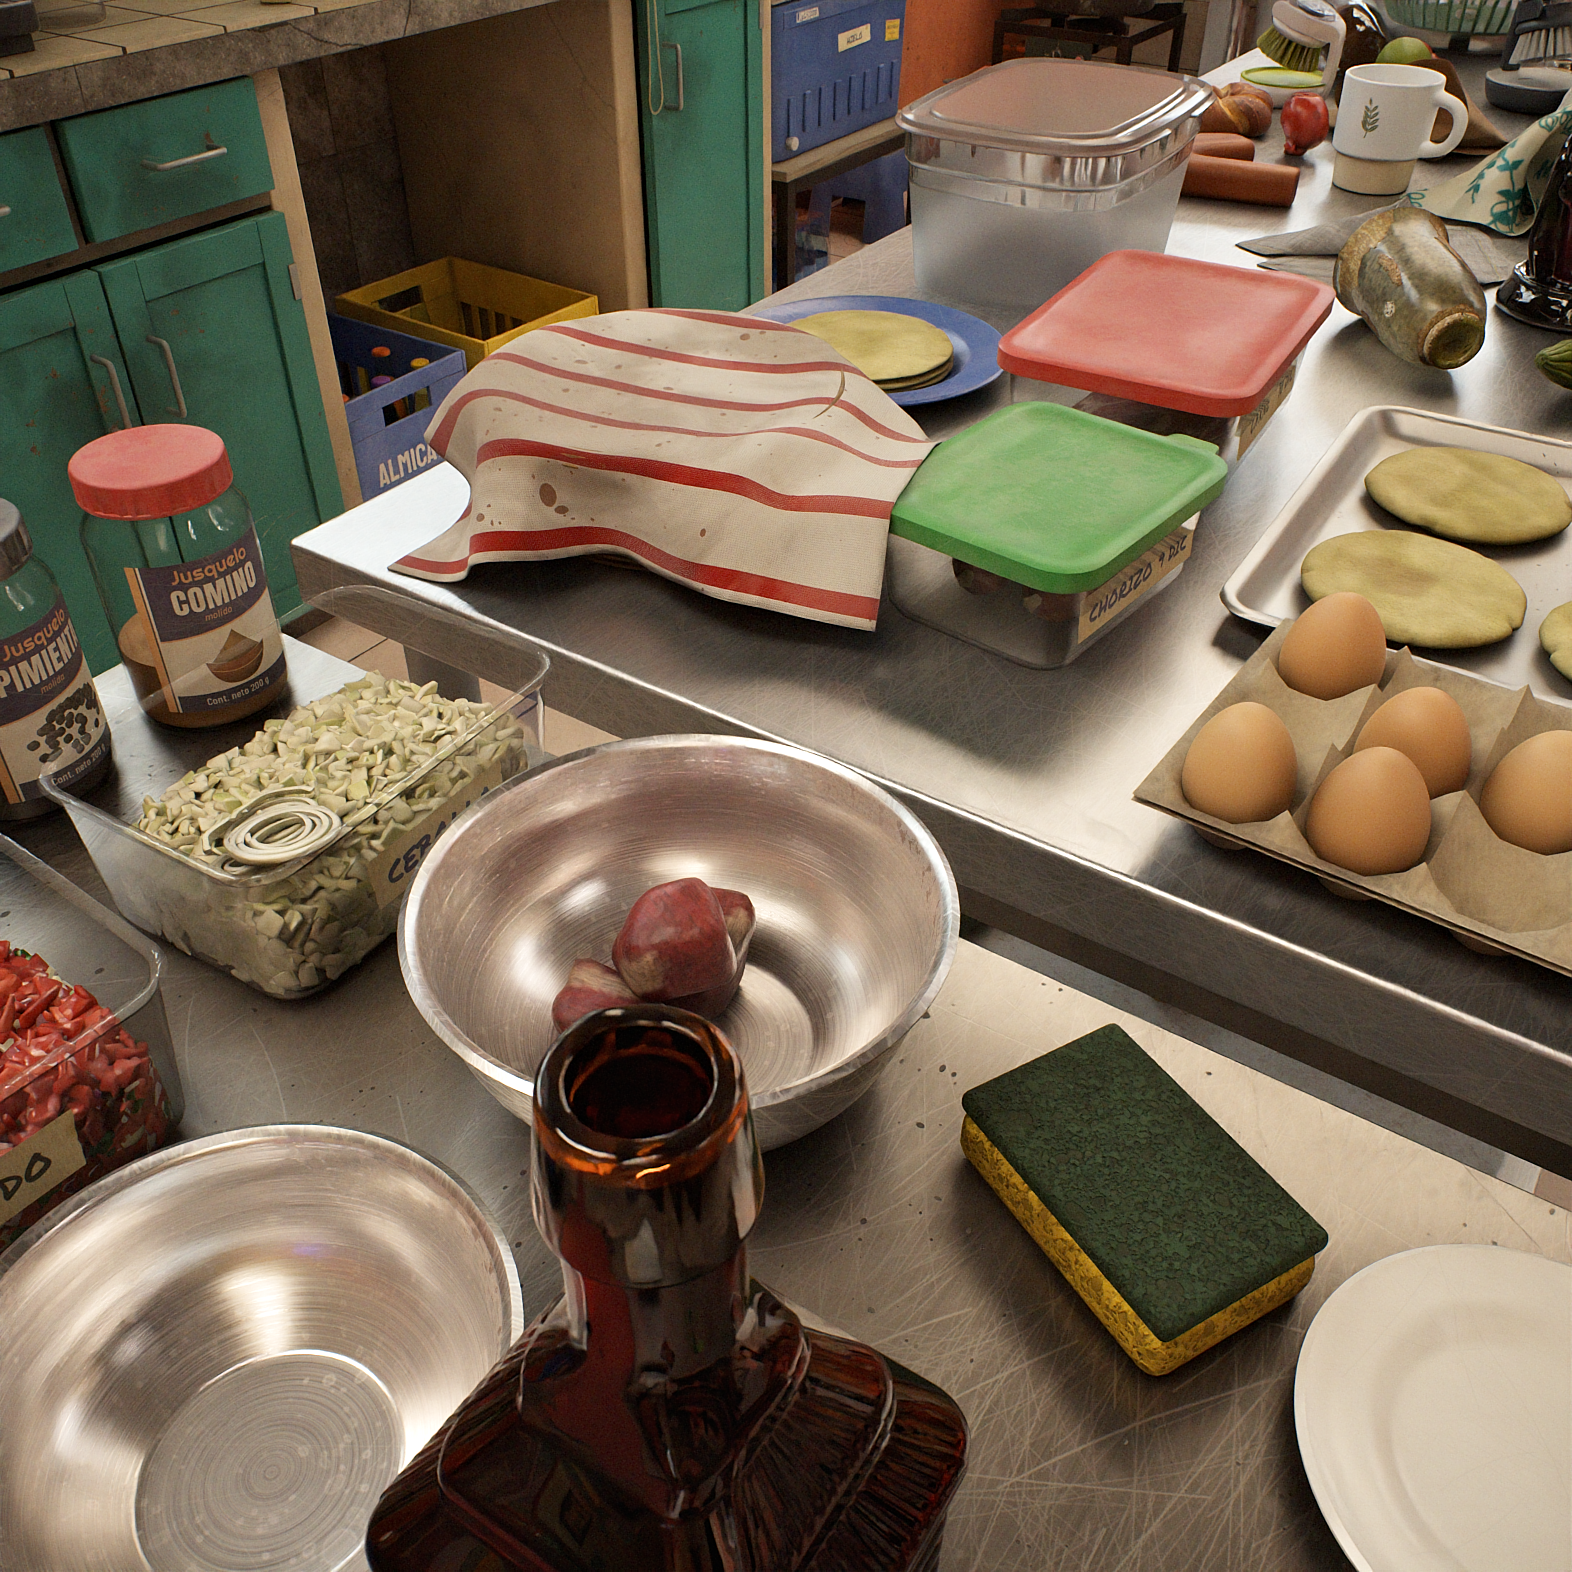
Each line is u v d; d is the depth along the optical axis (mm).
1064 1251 437
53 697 597
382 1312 425
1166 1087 468
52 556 1917
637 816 557
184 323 1958
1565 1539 380
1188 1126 456
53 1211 396
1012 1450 405
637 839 560
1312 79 1527
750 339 803
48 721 598
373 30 2029
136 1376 409
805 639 699
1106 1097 465
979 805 599
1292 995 545
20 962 509
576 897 550
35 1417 387
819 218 3435
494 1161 482
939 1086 507
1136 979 743
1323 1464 389
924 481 693
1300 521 772
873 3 3138
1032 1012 535
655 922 482
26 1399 387
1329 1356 414
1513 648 691
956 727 642
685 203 2749
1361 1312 425
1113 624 710
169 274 1907
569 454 688
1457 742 549
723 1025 527
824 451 693
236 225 1974
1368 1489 385
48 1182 435
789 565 681
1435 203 1226
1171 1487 397
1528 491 796
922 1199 471
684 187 2730
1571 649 669
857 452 701
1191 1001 729
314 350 2180
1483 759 570
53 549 1915
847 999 522
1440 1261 439
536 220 2775
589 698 697
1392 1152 485
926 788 608
